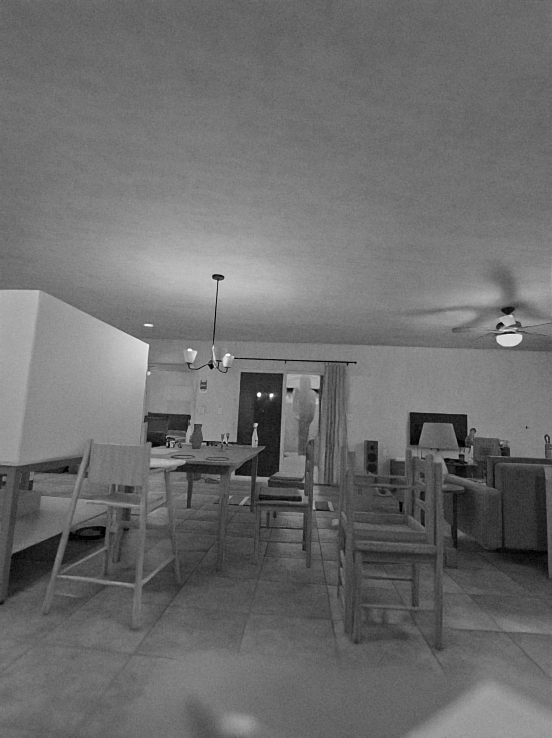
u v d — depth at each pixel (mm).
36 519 2765
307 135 1905
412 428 6401
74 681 1427
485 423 6441
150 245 3228
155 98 1717
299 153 2038
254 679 434
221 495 2647
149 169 2226
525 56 1425
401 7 1282
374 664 1633
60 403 2389
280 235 2955
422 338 6076
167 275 3899
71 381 2494
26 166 2234
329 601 2222
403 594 2351
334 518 4235
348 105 1709
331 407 6608
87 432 2698
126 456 2071
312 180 2263
